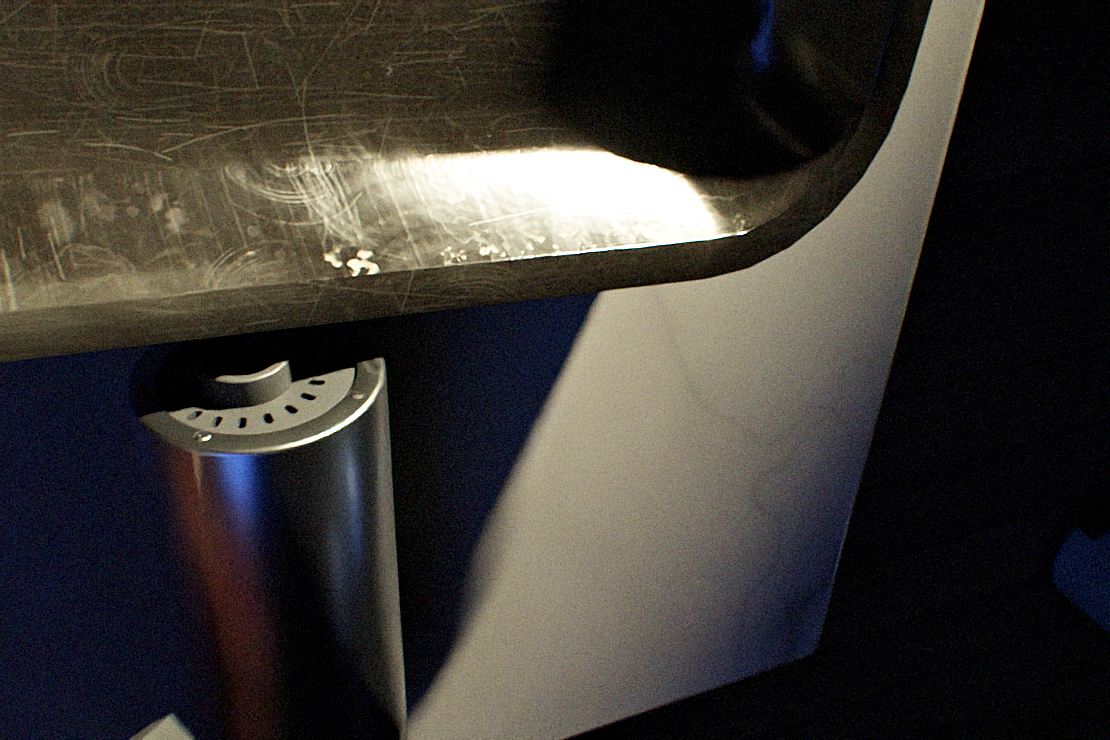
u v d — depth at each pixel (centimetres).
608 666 35.3
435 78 23.8
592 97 25.5
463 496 29.8
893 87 25.3
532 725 35.1
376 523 23.5
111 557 26.2
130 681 28.1
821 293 31.8
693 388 31.4
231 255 21.4
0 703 26.8
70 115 21.2
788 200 25.7
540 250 23.6
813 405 33.8
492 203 23.9
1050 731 226.5
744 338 31.4
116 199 21.3
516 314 27.8
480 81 24.3
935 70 29.8
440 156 24.1
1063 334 169.5
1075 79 146.2
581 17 24.6
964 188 146.9
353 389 22.4
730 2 25.8
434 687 32.6
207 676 24.3
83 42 20.7
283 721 24.5
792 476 34.8
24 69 20.5
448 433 28.6
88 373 24.0
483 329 27.6
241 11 21.6
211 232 21.5
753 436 33.3
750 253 25.8
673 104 26.2
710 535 34.5
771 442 33.7
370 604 24.2
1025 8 137.2
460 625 31.9
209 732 25.4
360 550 23.3
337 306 22.0
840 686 187.9
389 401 27.5
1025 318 164.1
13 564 25.3
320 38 22.5
